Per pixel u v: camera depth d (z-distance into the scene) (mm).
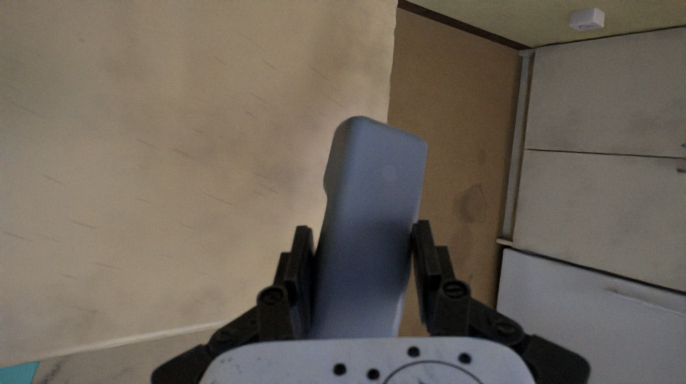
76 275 265
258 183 330
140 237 285
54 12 243
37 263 253
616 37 1444
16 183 242
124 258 280
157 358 1044
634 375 1396
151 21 273
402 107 1417
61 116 251
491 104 1693
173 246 298
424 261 174
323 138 360
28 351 255
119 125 269
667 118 1326
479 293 1799
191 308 311
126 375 1006
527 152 1695
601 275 1483
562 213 1582
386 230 201
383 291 195
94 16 255
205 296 316
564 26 1410
